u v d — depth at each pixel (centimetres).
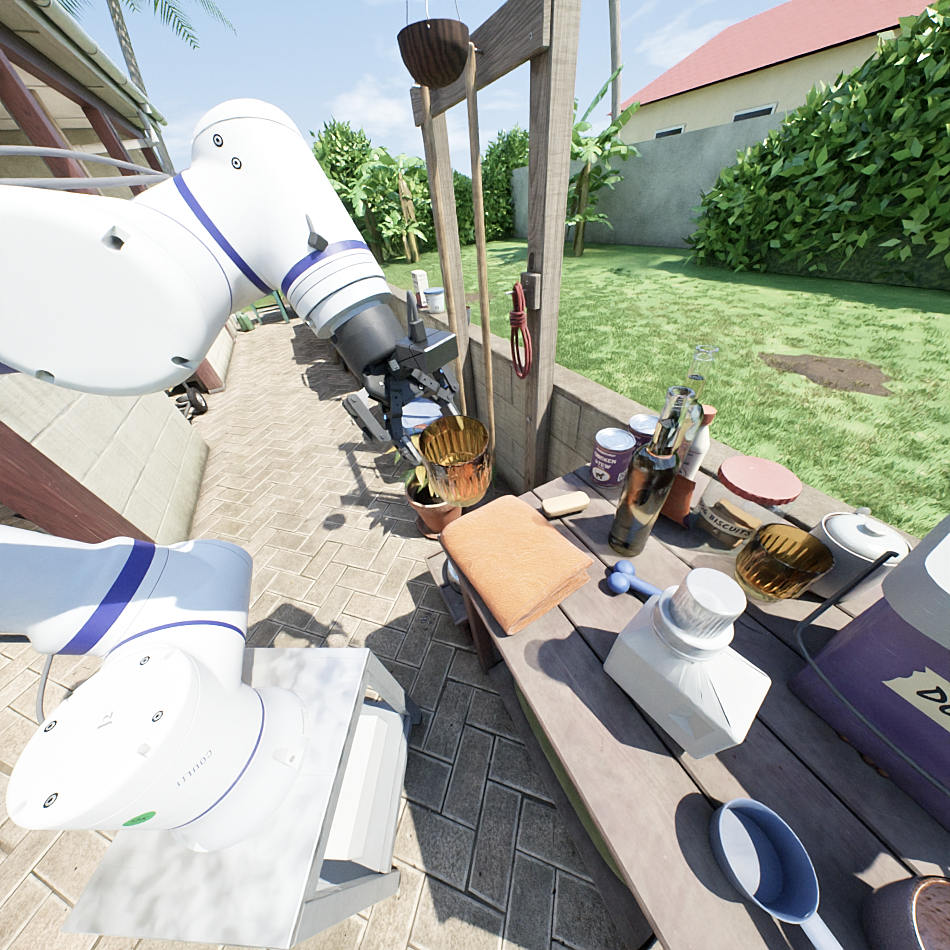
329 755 52.5
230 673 44.6
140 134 408.1
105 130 301.5
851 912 27.7
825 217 401.4
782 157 431.5
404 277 718.8
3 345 15.7
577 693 41.4
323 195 28.5
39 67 220.0
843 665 32.6
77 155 22.2
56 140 200.0
